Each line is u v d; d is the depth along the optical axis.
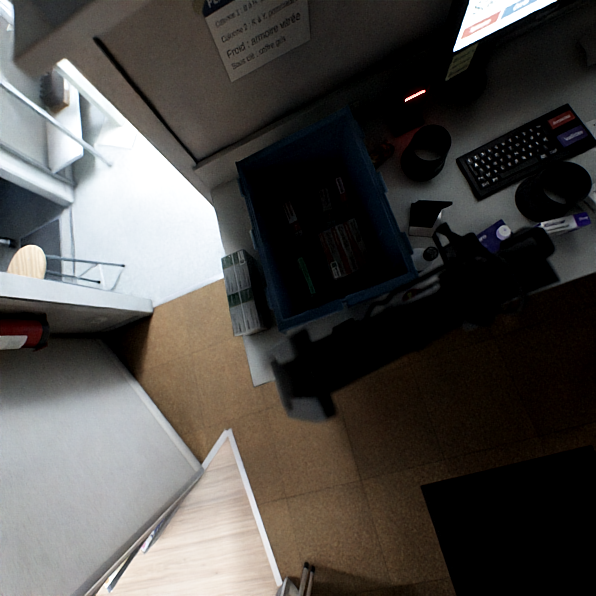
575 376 1.210
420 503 1.283
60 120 2.216
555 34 0.632
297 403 0.264
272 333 0.689
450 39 0.442
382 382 1.422
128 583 1.593
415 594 1.225
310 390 0.288
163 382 1.772
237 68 0.532
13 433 1.060
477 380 1.309
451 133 0.658
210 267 1.832
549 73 0.621
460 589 1.181
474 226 0.607
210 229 1.888
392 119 0.693
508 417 1.250
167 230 1.988
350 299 0.454
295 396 0.286
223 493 1.540
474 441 1.269
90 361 1.681
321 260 0.684
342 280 0.575
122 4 0.223
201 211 1.936
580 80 0.600
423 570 1.233
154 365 1.813
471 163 0.620
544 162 0.580
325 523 1.375
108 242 2.124
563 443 1.180
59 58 0.242
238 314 0.615
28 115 2.136
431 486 1.280
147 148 2.194
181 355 1.772
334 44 0.553
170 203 2.026
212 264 1.832
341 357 0.246
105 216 2.184
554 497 1.152
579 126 0.568
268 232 0.610
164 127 0.592
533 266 0.278
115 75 0.469
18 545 0.819
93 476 1.136
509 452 1.226
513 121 0.624
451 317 0.267
